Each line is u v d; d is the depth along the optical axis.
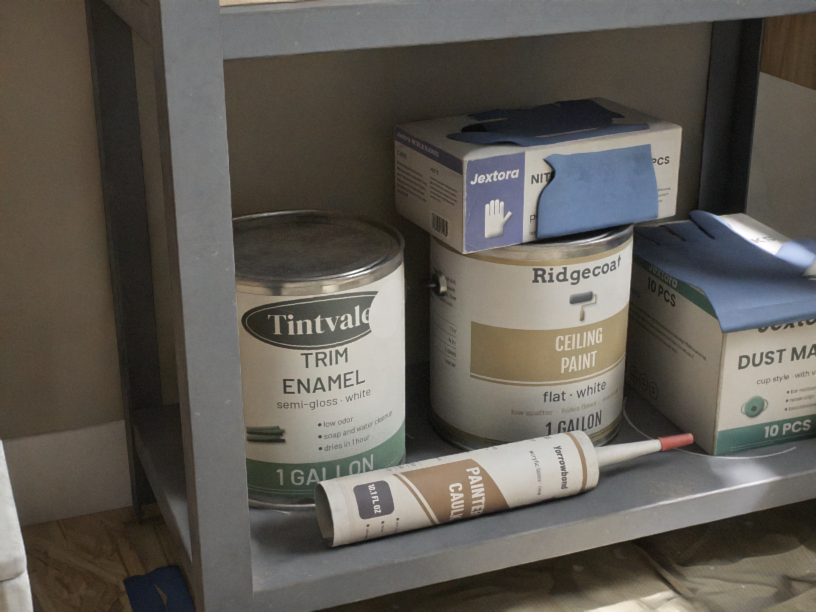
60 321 1.156
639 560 1.135
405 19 0.813
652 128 1.051
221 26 0.774
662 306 1.146
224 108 0.789
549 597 1.089
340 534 0.958
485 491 0.992
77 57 1.081
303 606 0.944
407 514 0.972
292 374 0.980
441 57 1.196
